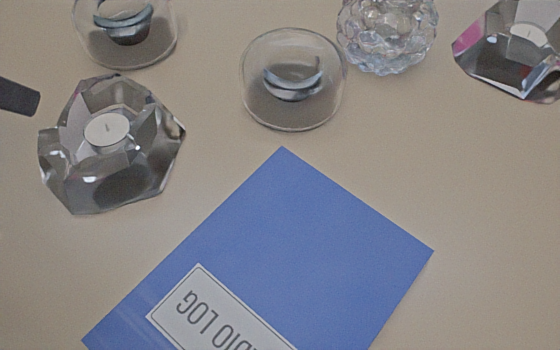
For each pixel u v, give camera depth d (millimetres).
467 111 422
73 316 311
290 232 332
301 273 315
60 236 343
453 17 496
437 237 351
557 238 353
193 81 434
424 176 381
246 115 413
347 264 320
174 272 313
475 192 374
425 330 312
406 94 432
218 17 487
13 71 436
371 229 335
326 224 336
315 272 316
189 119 409
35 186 367
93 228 348
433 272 335
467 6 507
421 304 322
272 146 394
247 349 286
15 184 367
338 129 407
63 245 339
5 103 269
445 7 505
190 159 385
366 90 434
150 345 287
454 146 399
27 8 487
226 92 428
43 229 346
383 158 390
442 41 474
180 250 322
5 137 393
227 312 299
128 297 303
